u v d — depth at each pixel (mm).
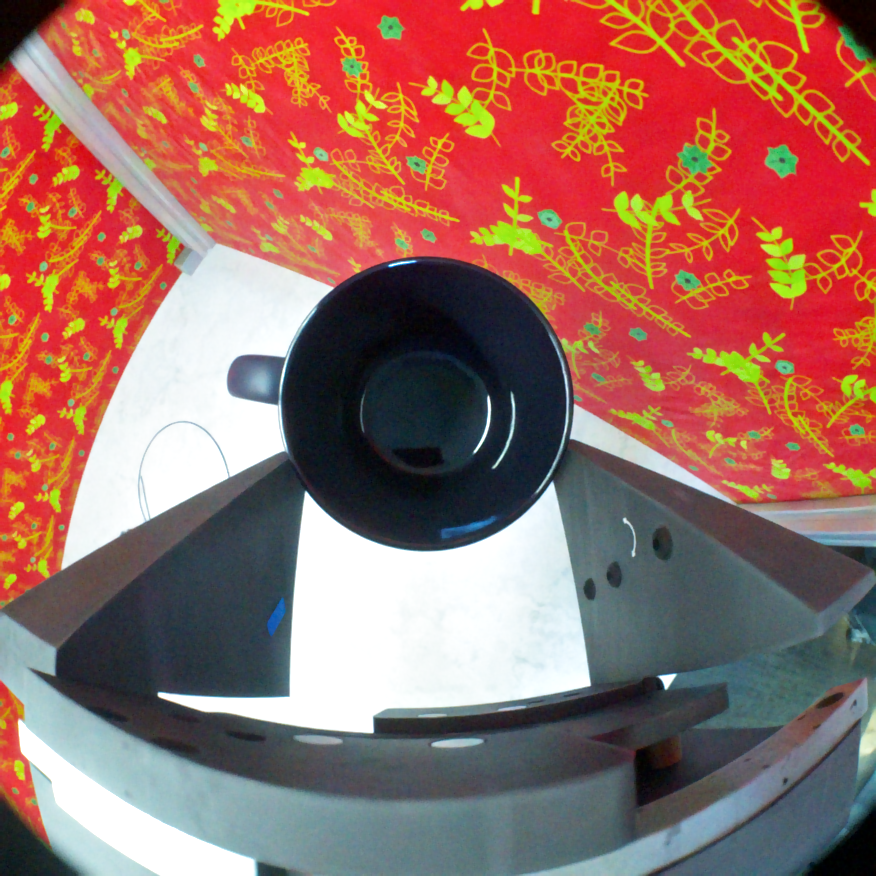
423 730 51
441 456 185
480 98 132
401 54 116
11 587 313
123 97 164
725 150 88
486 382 183
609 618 72
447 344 181
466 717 52
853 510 188
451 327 157
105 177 289
